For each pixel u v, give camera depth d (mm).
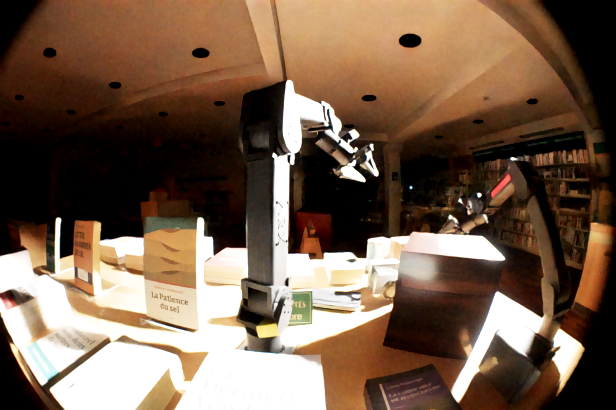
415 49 1281
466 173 2838
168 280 377
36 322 136
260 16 956
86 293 381
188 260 382
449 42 1001
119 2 650
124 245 711
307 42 1457
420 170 7264
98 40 966
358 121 3607
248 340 290
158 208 2832
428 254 267
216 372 173
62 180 3345
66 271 462
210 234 5346
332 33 1301
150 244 393
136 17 948
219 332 370
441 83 1726
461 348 210
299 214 3708
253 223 302
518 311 238
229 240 4703
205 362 186
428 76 1672
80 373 103
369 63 1700
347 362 282
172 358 210
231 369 181
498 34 561
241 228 6378
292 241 3356
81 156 4030
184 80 2358
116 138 4378
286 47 1541
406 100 2424
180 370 221
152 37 1338
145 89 2400
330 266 648
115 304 383
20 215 3294
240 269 611
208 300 505
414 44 1211
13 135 1220
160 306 367
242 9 1261
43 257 1215
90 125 2649
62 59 838
